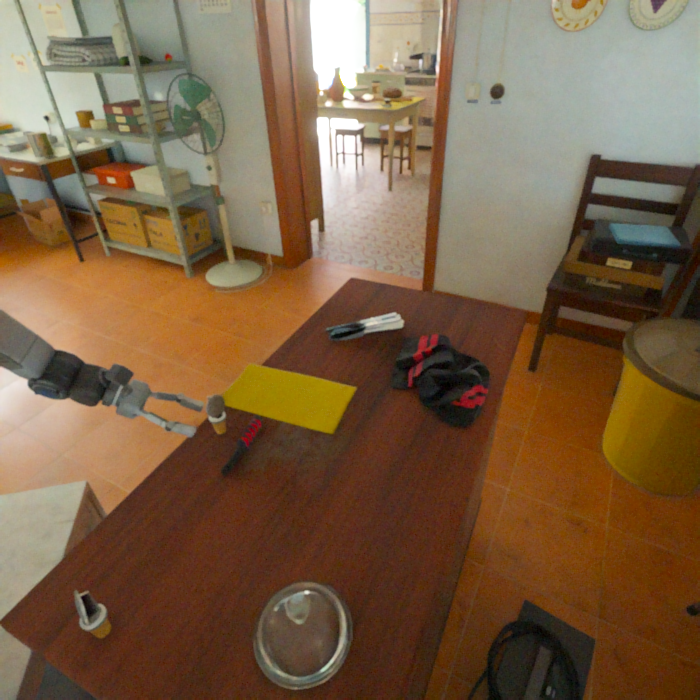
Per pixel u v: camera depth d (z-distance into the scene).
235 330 2.623
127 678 0.506
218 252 3.524
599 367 2.256
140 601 0.573
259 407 0.852
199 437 0.798
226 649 0.526
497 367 0.932
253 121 2.775
